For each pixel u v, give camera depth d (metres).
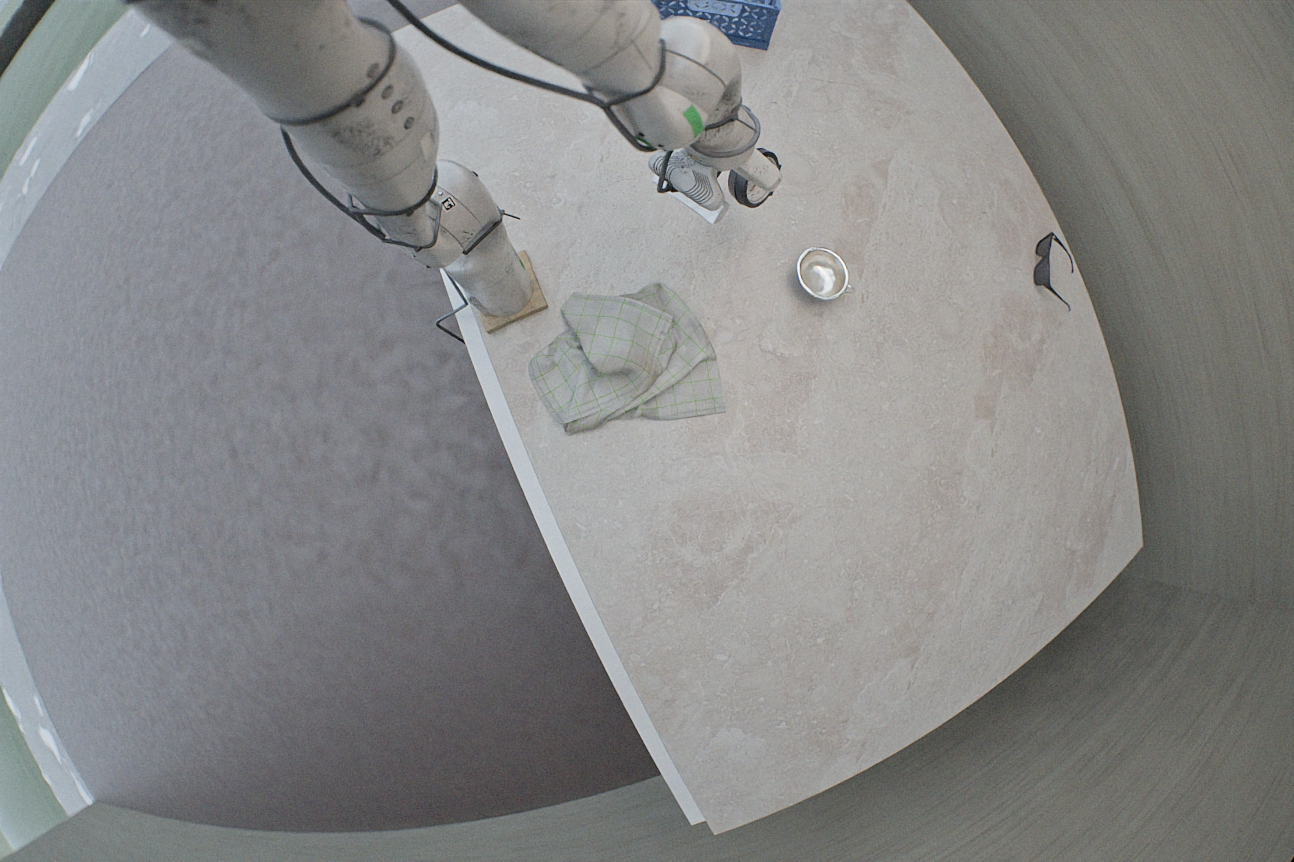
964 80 0.792
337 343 1.518
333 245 1.531
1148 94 0.451
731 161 0.423
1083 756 0.614
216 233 1.533
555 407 0.752
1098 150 0.705
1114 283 0.856
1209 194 0.419
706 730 0.739
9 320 1.511
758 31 0.780
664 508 0.753
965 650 0.746
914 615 0.749
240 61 0.117
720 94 0.289
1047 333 0.770
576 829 1.278
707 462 0.756
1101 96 0.596
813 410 0.760
